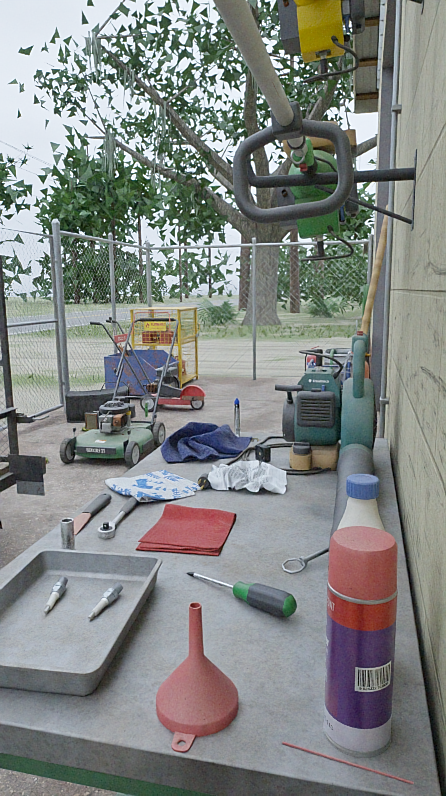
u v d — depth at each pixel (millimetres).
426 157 935
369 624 536
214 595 864
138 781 634
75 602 842
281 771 547
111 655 697
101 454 4108
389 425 1830
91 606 831
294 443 1428
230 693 621
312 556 955
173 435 1594
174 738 586
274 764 555
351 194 1318
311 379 1425
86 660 709
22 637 758
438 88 800
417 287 1018
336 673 561
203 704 598
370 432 1357
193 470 1464
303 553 998
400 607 825
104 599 824
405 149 1487
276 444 1681
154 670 695
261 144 886
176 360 7230
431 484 732
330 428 1424
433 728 642
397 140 1931
